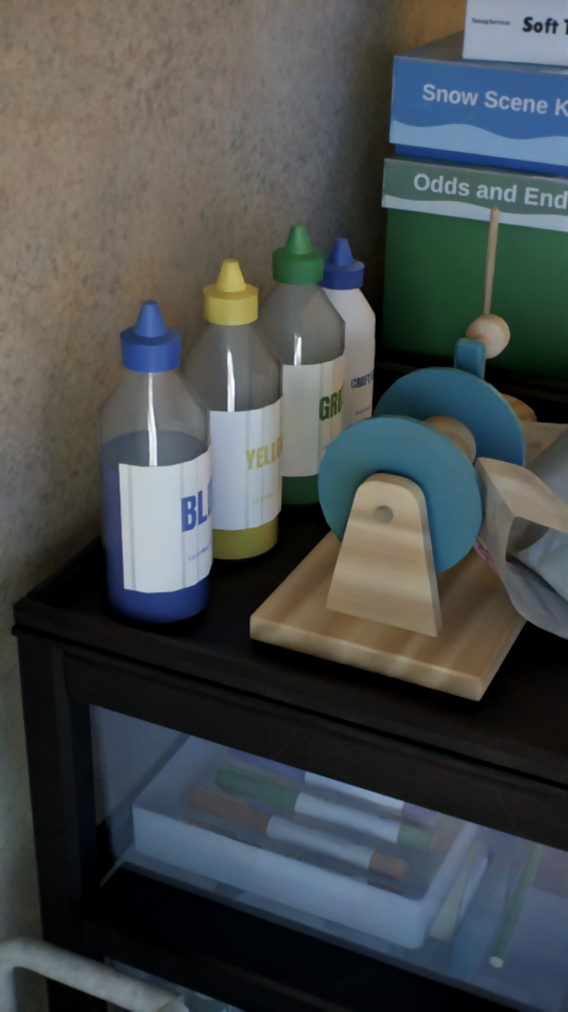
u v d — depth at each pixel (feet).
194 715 2.168
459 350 2.336
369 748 2.041
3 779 2.546
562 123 2.972
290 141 3.094
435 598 2.148
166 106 2.561
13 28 2.094
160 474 2.131
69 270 2.381
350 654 2.150
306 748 2.095
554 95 2.955
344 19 3.222
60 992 2.633
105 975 2.279
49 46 2.188
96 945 2.523
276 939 2.453
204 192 2.772
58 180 2.291
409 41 3.640
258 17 2.822
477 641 2.154
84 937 2.528
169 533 2.182
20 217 2.216
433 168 3.113
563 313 3.141
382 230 3.761
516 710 2.087
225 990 2.418
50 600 2.292
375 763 2.048
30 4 2.119
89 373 2.515
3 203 2.166
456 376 2.260
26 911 2.737
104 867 2.702
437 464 2.087
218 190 2.825
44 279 2.317
